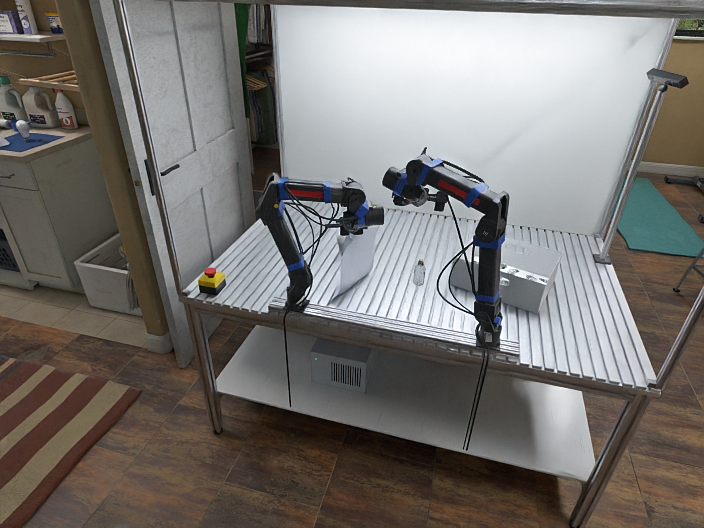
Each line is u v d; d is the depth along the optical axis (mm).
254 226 2061
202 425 2033
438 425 1774
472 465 1890
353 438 1991
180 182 2052
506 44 1768
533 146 1927
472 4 932
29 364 2318
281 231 1351
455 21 1776
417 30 1827
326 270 1757
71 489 1767
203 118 2190
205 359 1759
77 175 2646
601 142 1849
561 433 1753
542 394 1920
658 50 1649
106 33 1521
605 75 1731
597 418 2110
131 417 2063
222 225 2524
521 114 1878
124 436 1976
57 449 1907
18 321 2621
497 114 1903
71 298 2819
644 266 3284
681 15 851
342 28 1899
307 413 1814
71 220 2654
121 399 2137
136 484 1790
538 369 1341
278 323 1563
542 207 2046
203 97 2165
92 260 2712
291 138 2208
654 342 2575
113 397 2146
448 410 1837
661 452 1962
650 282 3105
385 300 1597
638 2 1584
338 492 1778
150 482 1798
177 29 1882
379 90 1984
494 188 2062
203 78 2143
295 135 2195
